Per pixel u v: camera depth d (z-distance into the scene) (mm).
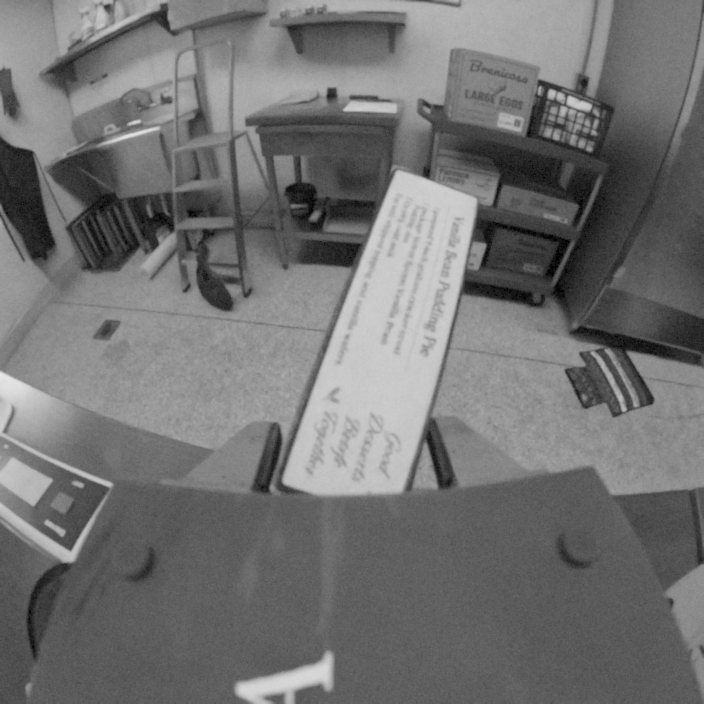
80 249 1795
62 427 236
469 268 1607
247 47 1166
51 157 1340
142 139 1277
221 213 2081
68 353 1430
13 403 245
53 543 131
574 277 1468
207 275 1558
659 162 721
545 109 913
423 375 84
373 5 956
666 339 1320
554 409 1282
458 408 1292
